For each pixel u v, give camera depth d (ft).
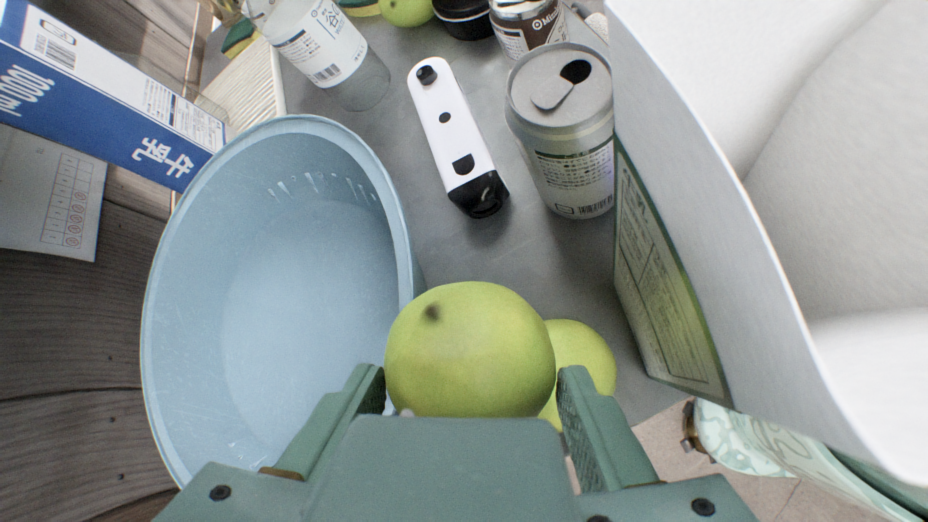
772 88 0.273
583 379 0.432
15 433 0.741
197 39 2.121
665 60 0.220
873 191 0.257
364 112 1.274
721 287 0.184
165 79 1.709
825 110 0.269
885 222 0.258
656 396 0.761
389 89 1.260
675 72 0.234
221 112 1.614
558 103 0.583
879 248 0.270
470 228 1.019
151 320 0.983
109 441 0.853
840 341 0.234
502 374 0.399
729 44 0.212
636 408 0.770
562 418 0.441
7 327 0.795
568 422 0.412
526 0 0.767
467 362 0.399
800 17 0.200
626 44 0.173
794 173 0.347
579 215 0.857
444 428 0.172
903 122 0.225
